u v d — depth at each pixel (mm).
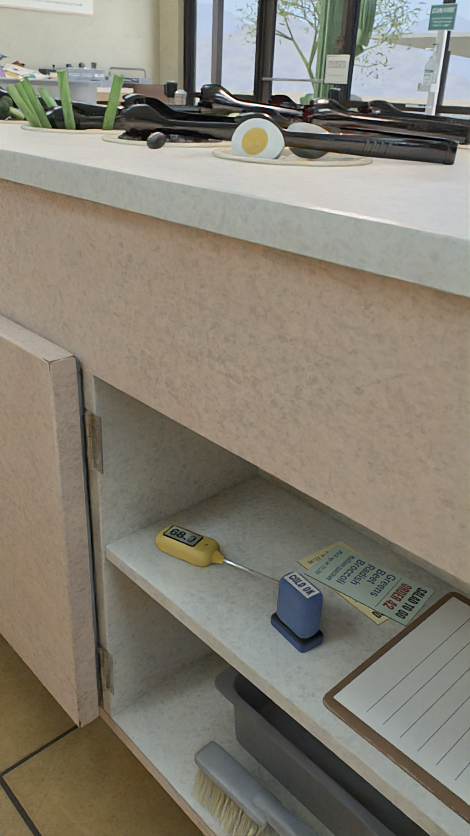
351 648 666
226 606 713
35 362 696
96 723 1125
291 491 917
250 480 943
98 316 659
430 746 564
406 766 547
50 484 753
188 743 890
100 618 858
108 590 831
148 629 912
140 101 830
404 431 426
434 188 510
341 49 5729
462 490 406
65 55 6485
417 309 395
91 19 6536
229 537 822
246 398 530
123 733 905
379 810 815
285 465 517
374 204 426
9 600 976
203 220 481
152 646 931
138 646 910
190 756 873
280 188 477
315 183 510
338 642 673
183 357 575
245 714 813
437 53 4748
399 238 369
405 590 743
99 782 1031
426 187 513
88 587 823
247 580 752
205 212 477
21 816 981
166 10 6917
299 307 462
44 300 732
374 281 411
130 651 902
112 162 587
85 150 676
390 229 371
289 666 642
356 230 388
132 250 587
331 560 785
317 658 653
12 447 806
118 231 595
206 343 547
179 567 767
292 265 456
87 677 879
